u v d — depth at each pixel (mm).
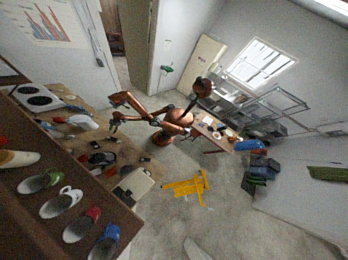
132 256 1097
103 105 1964
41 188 364
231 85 2620
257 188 2130
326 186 1487
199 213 1546
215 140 1638
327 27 1367
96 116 1058
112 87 1731
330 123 2031
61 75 1129
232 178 2120
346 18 1132
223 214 1651
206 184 1761
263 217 1847
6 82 585
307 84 1841
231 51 2144
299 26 1483
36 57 900
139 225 404
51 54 943
